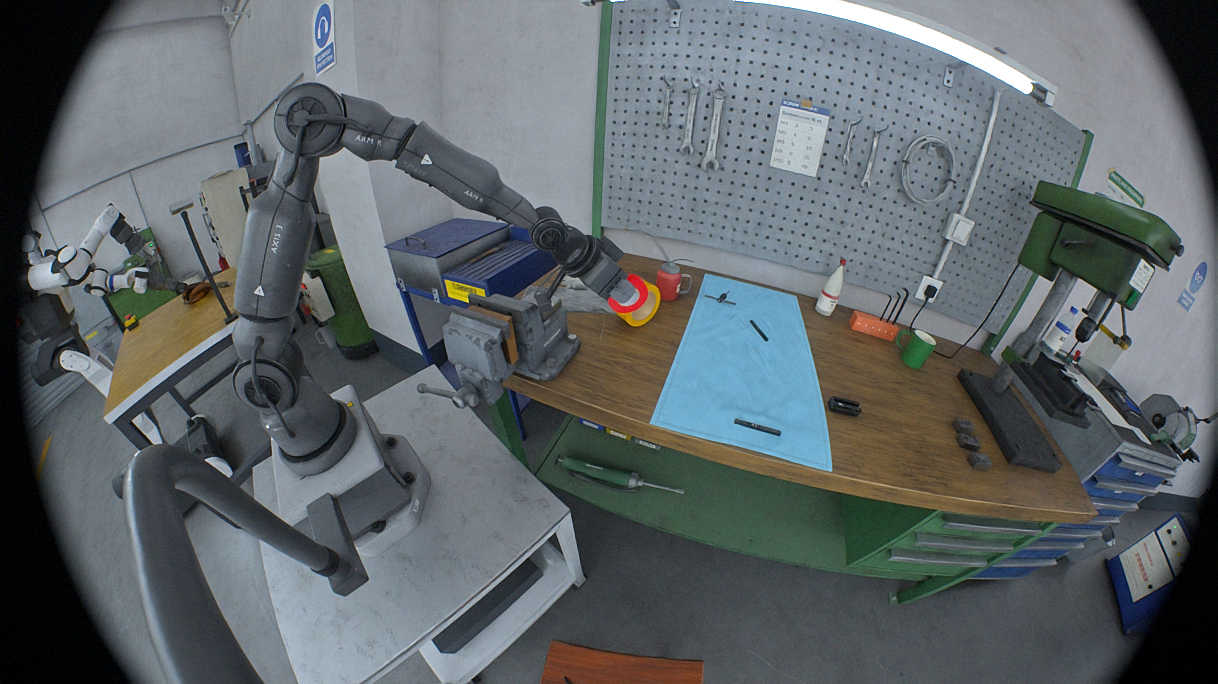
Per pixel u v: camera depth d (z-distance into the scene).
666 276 0.841
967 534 0.437
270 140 1.798
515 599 0.661
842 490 0.440
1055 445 0.385
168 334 0.536
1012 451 0.380
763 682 0.590
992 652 0.384
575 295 0.868
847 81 0.593
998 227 0.566
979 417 0.510
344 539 0.228
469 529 0.413
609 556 0.987
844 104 0.631
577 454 1.171
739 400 0.570
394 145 0.228
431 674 0.541
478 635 0.569
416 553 0.360
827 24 0.525
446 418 0.594
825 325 0.836
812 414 0.542
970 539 0.436
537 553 0.802
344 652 0.204
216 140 1.720
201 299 0.776
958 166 0.558
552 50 0.852
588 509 1.143
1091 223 0.230
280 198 0.181
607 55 0.783
